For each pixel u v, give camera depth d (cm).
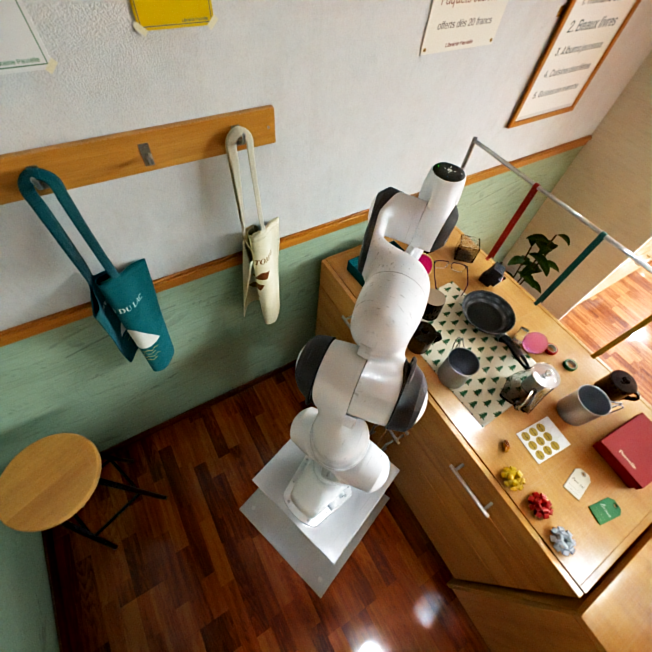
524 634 110.2
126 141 75.6
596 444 106.5
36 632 126.6
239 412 195.7
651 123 168.1
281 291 150.3
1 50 57.7
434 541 157.4
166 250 104.3
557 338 129.9
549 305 252.8
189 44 70.3
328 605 152.3
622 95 173.2
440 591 158.5
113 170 78.6
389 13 86.1
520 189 195.4
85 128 71.8
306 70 86.0
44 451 119.5
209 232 107.5
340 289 137.0
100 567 152.8
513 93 132.0
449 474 119.6
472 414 110.3
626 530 95.6
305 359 53.2
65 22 59.3
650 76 162.1
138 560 155.3
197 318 135.0
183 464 178.5
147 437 184.2
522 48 117.3
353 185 124.6
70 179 75.5
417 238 71.9
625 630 81.8
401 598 155.9
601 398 107.4
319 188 117.3
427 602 155.9
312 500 98.4
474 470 104.8
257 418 194.7
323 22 79.9
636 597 85.6
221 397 194.6
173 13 65.2
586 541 93.3
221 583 153.3
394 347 50.7
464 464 108.4
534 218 236.8
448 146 135.5
